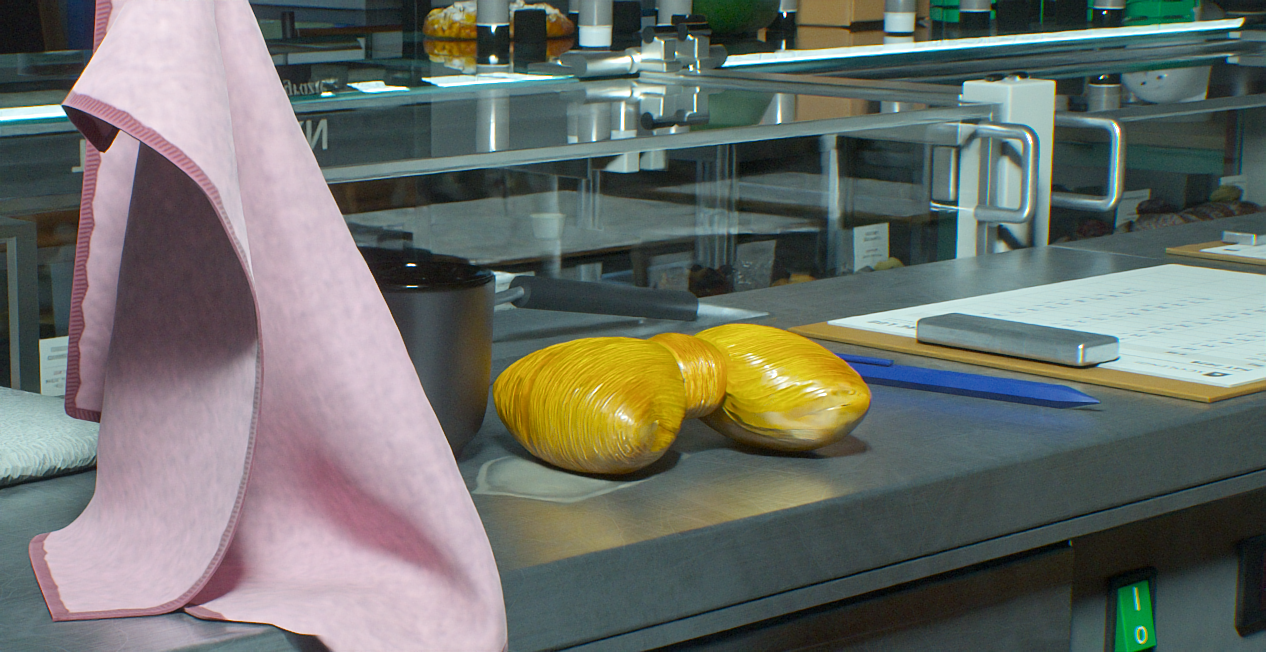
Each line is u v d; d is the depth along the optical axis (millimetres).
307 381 801
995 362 1168
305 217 792
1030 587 1037
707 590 896
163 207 807
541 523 900
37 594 817
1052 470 1009
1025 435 1031
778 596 921
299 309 795
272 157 791
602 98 1735
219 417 799
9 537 887
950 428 1045
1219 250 1491
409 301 957
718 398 986
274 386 816
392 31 4316
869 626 978
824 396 977
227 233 751
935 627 1003
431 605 806
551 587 849
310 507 835
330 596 800
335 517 830
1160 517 1101
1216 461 1079
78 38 5884
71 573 836
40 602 808
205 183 747
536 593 845
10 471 955
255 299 760
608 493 942
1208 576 1130
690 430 1046
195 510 811
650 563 876
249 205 799
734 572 903
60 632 776
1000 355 1183
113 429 844
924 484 962
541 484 954
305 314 794
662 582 882
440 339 962
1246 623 1147
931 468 976
